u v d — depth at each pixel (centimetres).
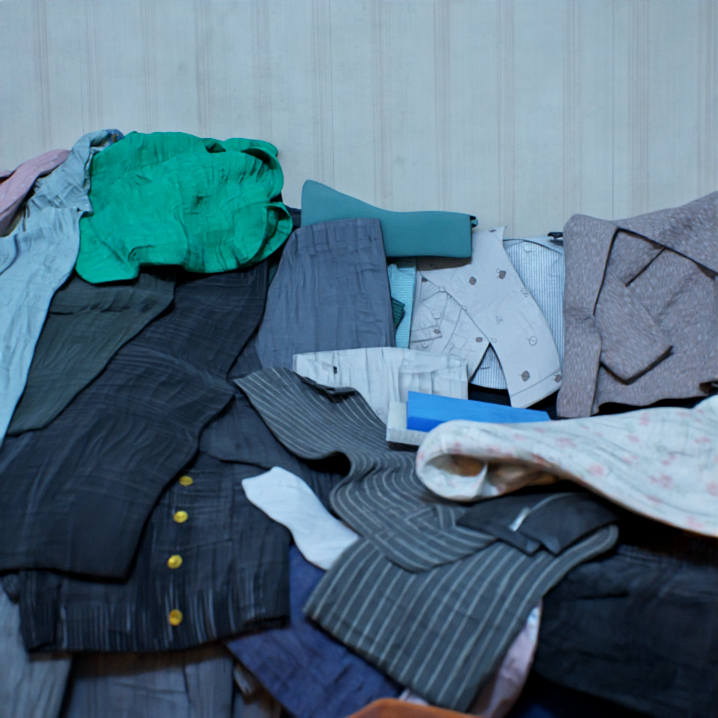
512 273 173.0
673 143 192.6
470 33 199.0
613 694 107.6
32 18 219.4
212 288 174.2
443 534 117.3
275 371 157.5
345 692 114.7
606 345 162.6
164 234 168.7
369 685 114.2
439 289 175.0
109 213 174.0
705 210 163.1
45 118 220.9
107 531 121.3
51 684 122.1
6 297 155.1
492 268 173.5
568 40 195.1
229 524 125.5
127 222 172.8
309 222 176.7
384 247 174.4
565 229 170.6
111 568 120.1
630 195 195.2
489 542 114.4
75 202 185.1
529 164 198.9
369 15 203.1
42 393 142.8
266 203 177.3
